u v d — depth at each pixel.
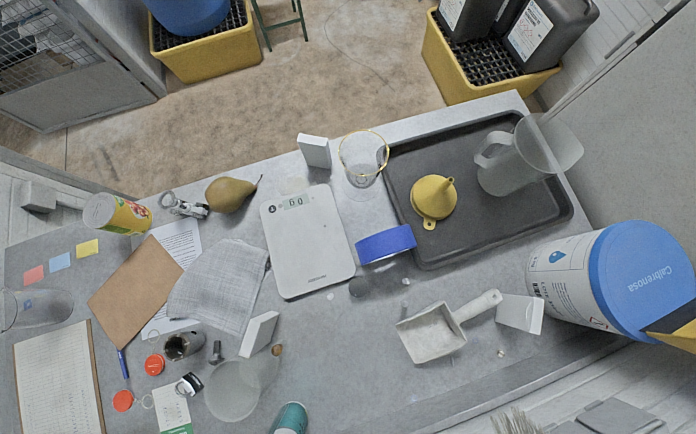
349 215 0.560
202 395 0.473
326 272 0.513
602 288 0.339
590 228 0.548
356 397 0.472
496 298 0.463
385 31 1.783
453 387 0.474
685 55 0.323
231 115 1.618
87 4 1.086
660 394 0.287
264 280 0.527
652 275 0.341
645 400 0.290
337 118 1.603
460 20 1.264
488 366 0.482
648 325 0.298
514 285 0.520
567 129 0.567
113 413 0.463
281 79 1.684
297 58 1.727
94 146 1.579
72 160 1.557
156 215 0.564
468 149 0.594
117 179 1.517
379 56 1.725
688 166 0.365
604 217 0.540
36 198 0.664
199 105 1.642
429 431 0.389
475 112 0.623
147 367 0.476
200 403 0.470
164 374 0.482
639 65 0.389
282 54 1.738
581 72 1.290
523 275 0.525
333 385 0.478
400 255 0.538
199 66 1.575
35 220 0.677
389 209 0.563
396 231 0.435
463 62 1.361
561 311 0.441
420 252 0.535
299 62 1.718
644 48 0.373
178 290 0.500
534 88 1.509
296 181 0.581
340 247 0.525
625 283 0.339
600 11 1.091
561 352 0.455
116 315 0.502
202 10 1.301
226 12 1.438
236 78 1.692
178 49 1.402
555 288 0.434
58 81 1.283
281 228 0.536
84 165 1.546
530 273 0.505
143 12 1.607
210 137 1.580
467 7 1.188
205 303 0.511
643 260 0.347
